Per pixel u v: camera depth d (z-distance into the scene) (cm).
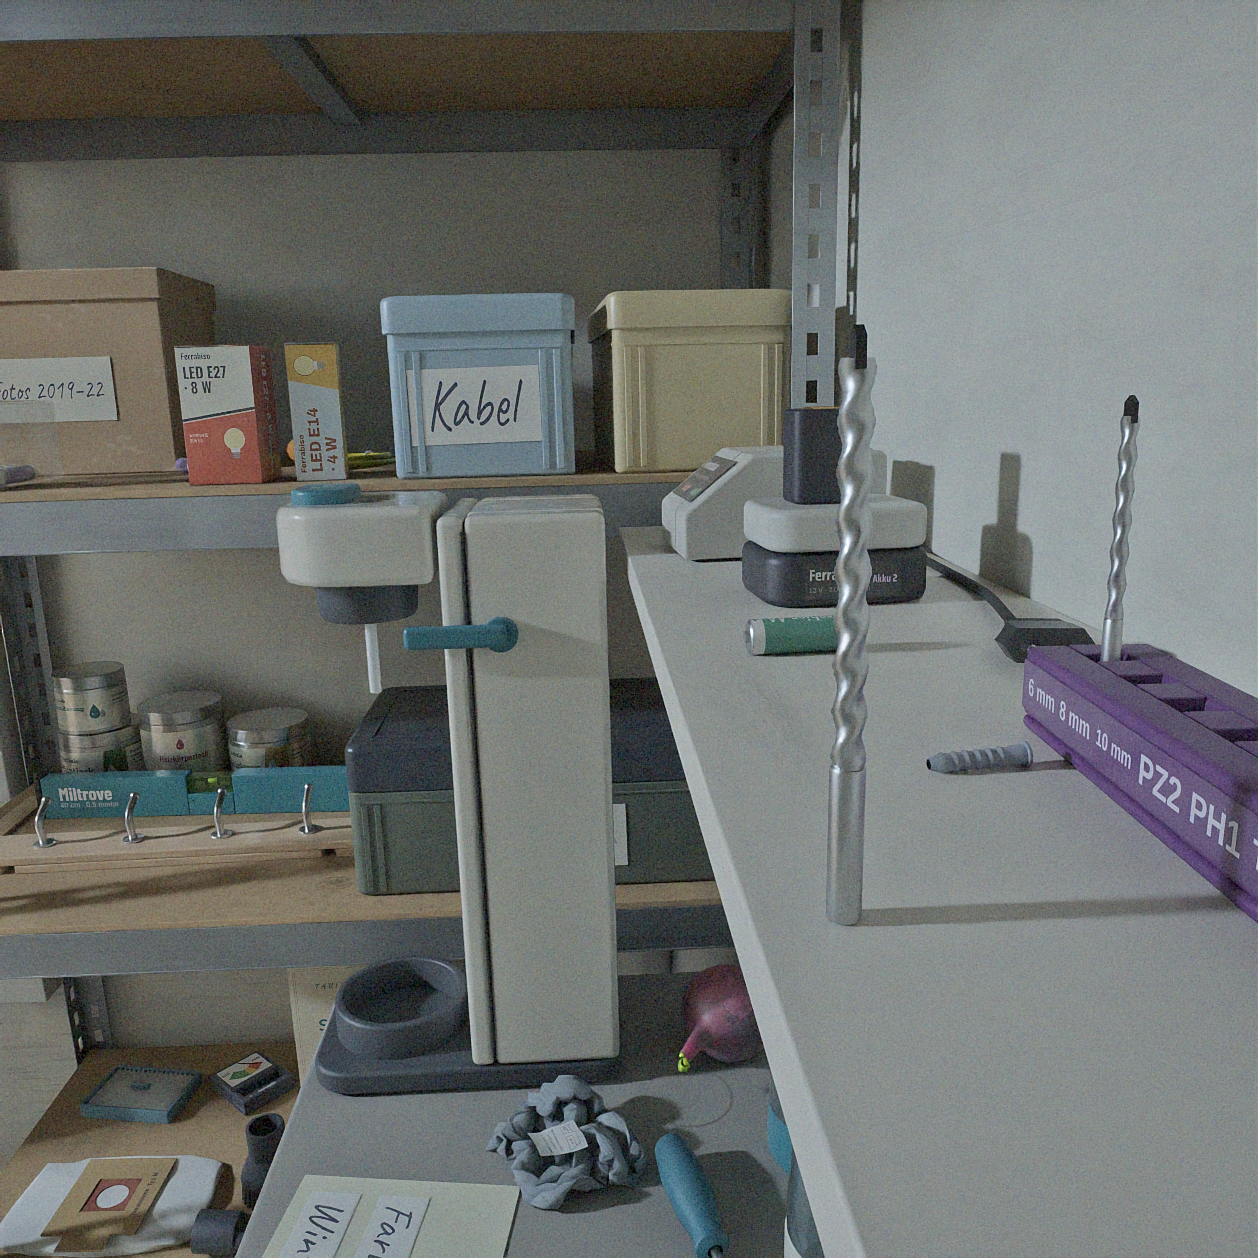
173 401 102.4
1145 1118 15.3
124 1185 111.8
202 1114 125.1
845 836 20.6
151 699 122.6
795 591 51.0
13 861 101.5
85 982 136.1
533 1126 71.7
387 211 118.1
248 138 113.7
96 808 115.2
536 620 69.4
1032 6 49.8
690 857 96.5
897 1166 14.5
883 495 56.0
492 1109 75.6
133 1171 113.5
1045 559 50.8
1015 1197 13.9
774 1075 18.9
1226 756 22.5
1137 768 25.3
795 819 26.4
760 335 85.3
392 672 130.5
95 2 75.0
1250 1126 15.1
